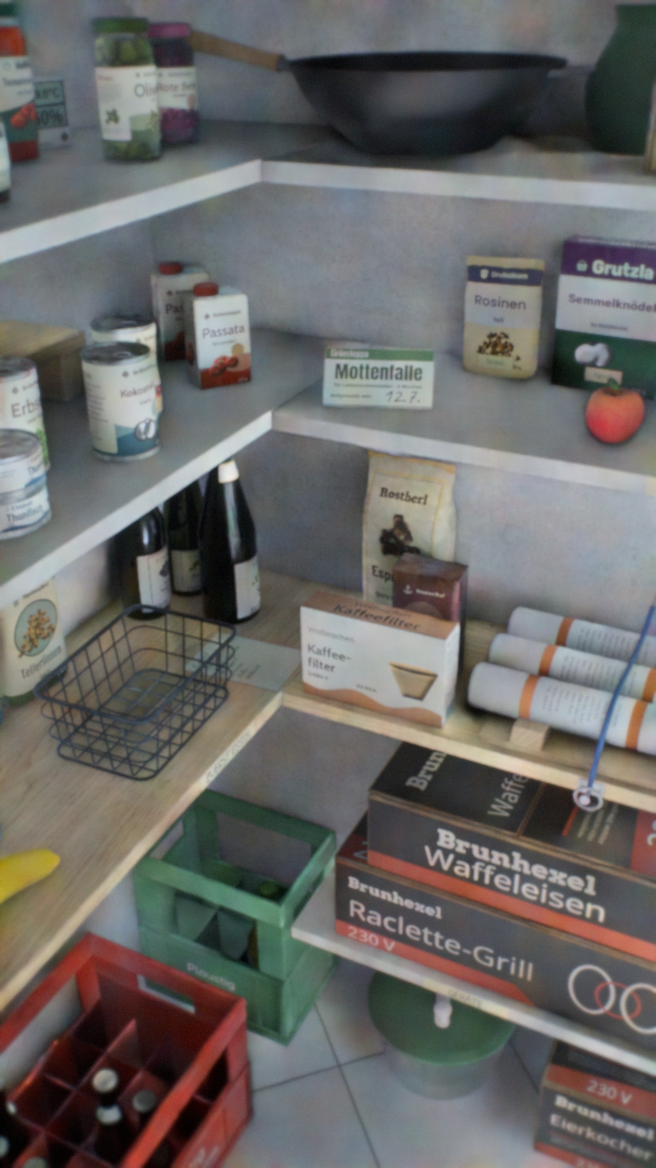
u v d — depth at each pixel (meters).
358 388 1.306
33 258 1.403
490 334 1.381
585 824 1.462
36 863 1.170
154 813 1.279
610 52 1.129
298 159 1.162
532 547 1.562
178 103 1.233
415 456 1.582
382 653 1.401
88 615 1.672
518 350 1.373
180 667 1.547
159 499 1.127
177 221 1.586
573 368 1.345
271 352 1.500
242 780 2.057
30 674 1.457
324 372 1.311
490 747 1.381
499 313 1.361
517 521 1.554
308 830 1.943
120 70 1.100
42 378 1.334
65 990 1.836
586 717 1.345
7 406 1.089
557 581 1.568
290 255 1.529
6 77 1.098
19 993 1.717
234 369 1.373
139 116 1.125
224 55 1.261
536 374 1.406
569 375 1.352
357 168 1.116
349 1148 1.768
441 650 1.359
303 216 1.494
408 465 1.508
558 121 1.294
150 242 1.617
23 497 1.006
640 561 1.497
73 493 1.101
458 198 1.388
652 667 1.450
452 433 1.231
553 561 1.557
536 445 1.197
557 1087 1.670
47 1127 1.663
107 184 1.039
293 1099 1.846
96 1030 1.870
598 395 1.179
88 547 1.035
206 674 1.388
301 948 1.892
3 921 1.136
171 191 1.035
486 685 1.397
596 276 1.283
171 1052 1.824
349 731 1.879
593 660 1.424
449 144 1.142
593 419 1.181
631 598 1.527
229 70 1.449
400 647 1.384
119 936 1.959
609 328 1.302
